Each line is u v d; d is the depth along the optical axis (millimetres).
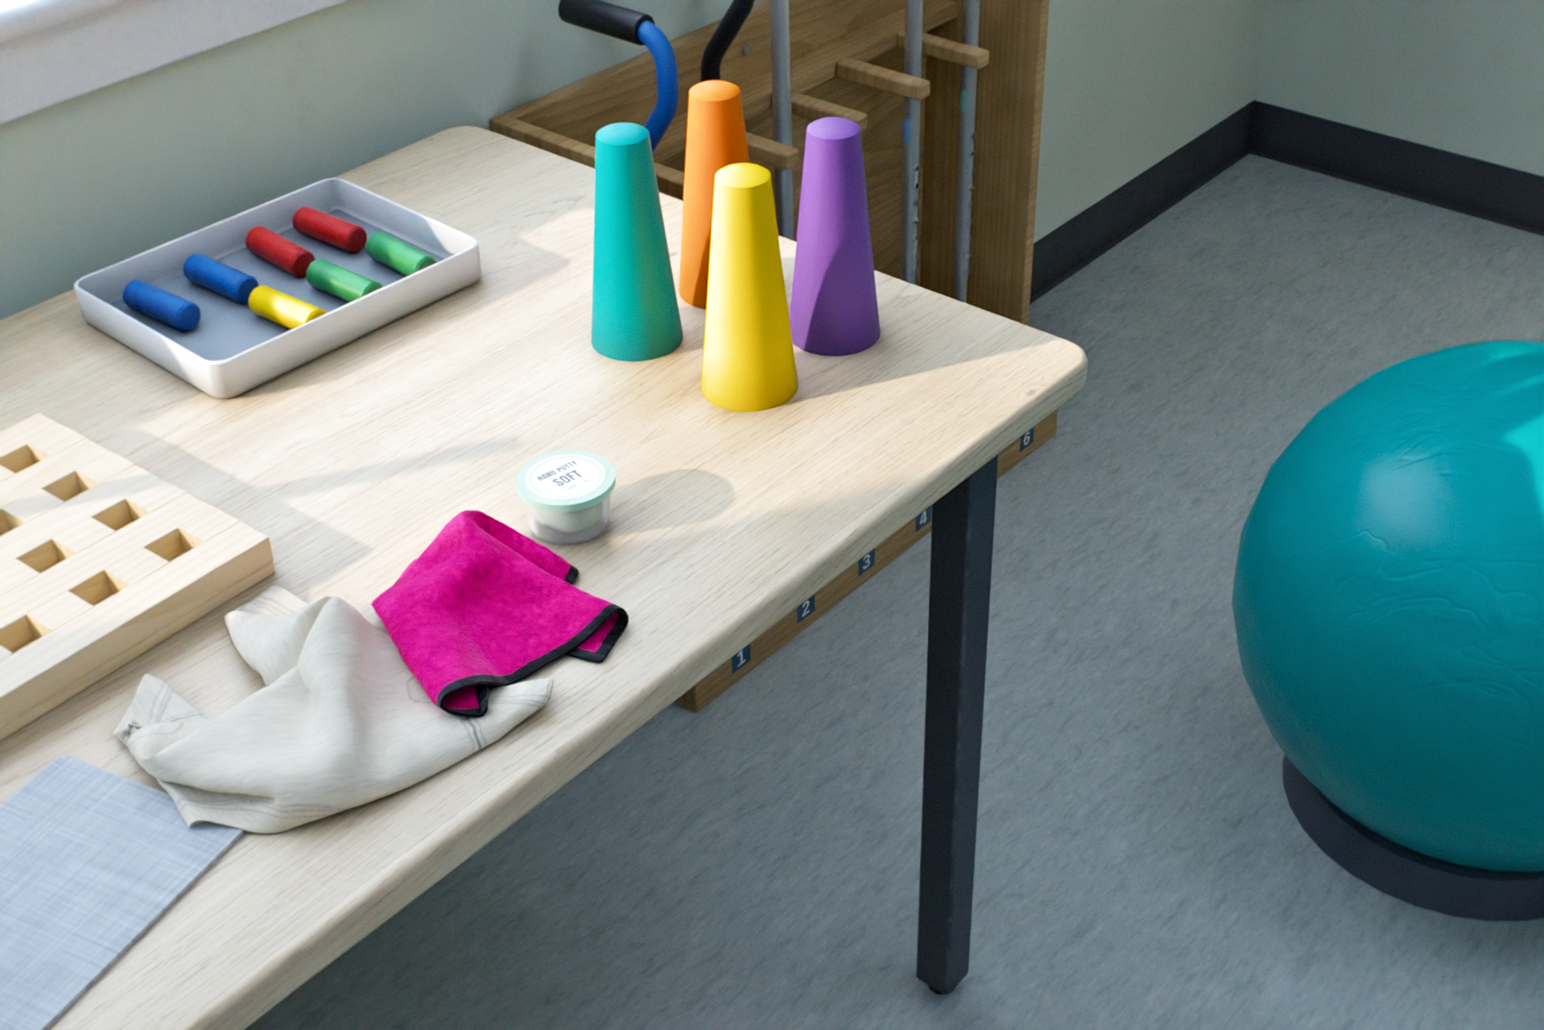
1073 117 2959
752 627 1209
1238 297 3052
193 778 1051
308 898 1003
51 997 946
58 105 1580
